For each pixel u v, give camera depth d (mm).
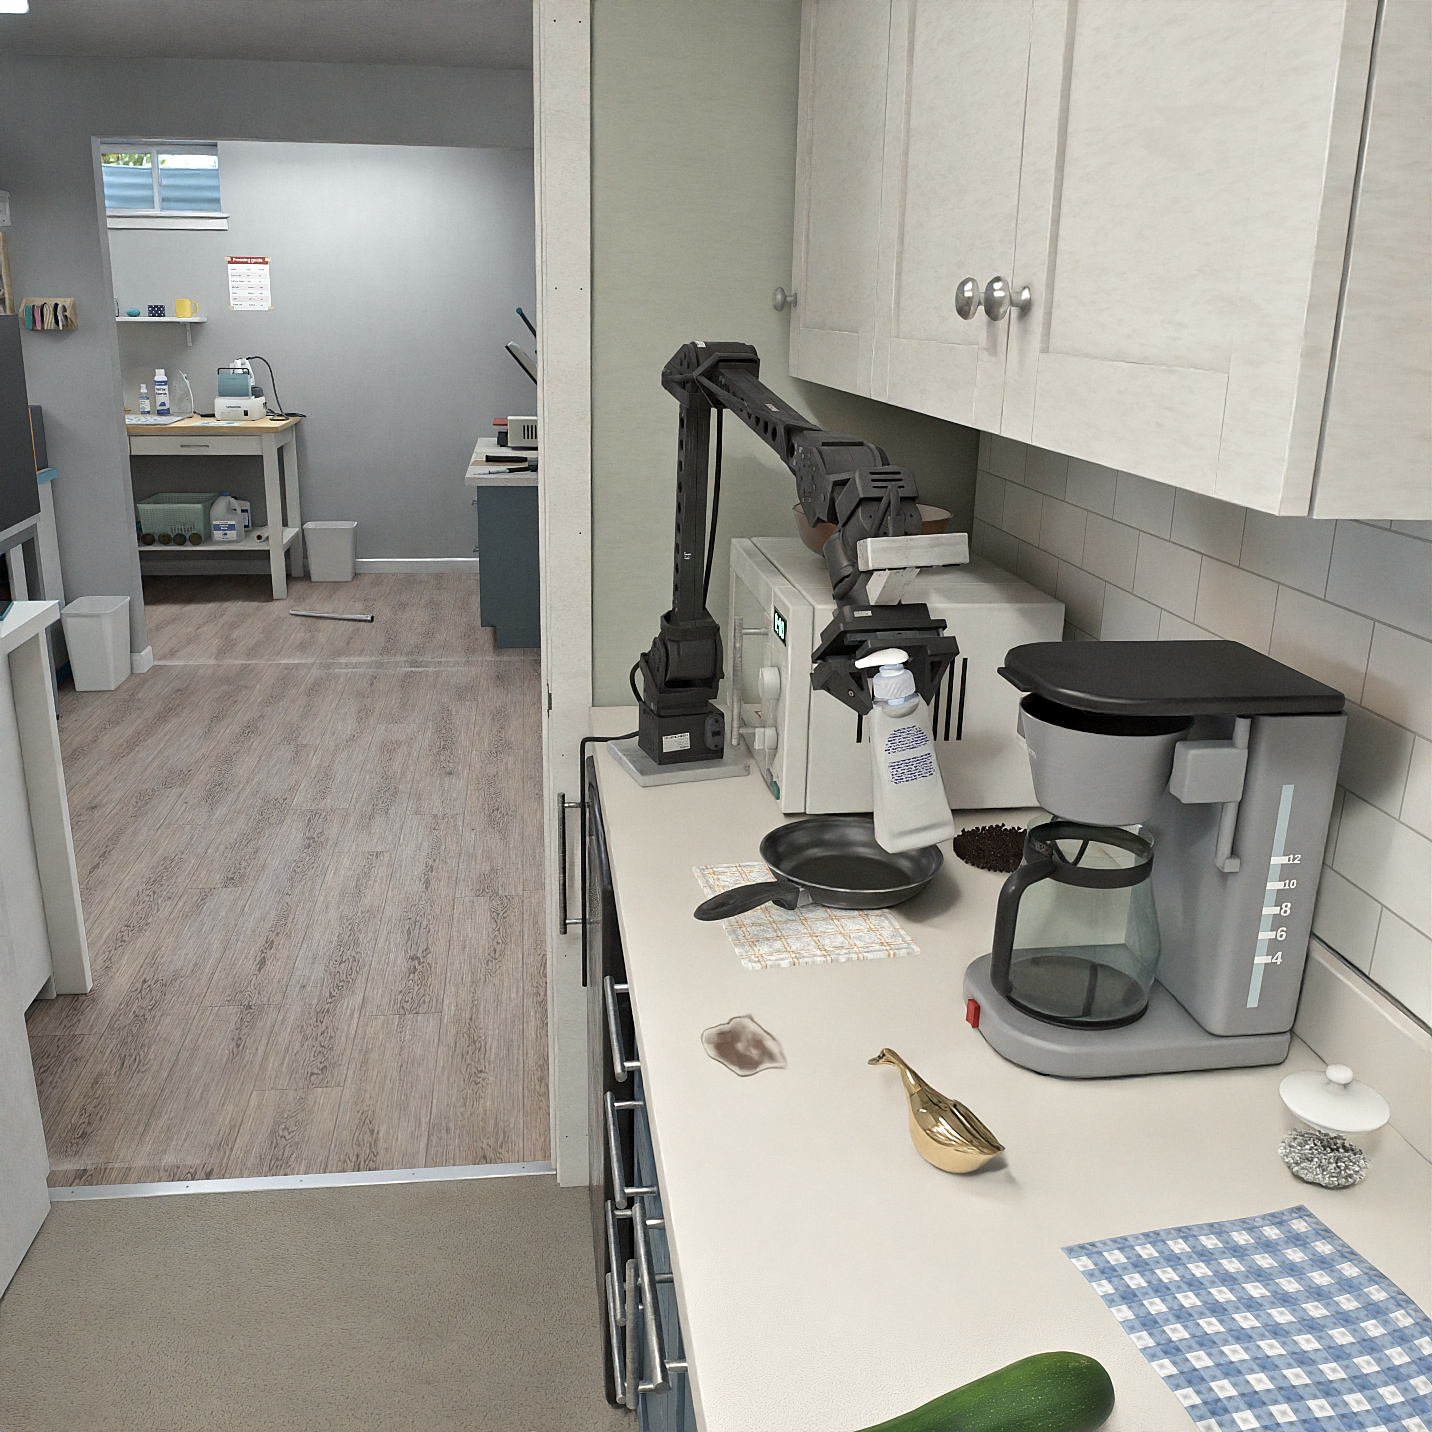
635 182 1905
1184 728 1098
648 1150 1508
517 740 4801
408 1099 2629
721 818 1668
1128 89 862
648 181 1907
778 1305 852
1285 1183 983
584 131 1861
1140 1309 853
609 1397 1855
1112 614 1610
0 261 4995
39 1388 1888
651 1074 1109
